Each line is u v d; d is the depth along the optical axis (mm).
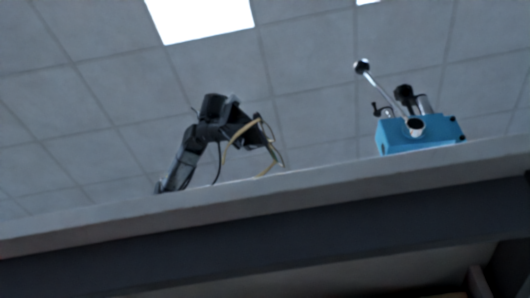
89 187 3724
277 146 3495
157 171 3628
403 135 819
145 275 593
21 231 621
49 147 3311
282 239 588
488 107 3326
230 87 2982
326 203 610
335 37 2733
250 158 3587
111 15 2507
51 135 3214
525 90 3218
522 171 582
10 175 3525
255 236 599
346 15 2619
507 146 561
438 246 560
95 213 616
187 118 3181
